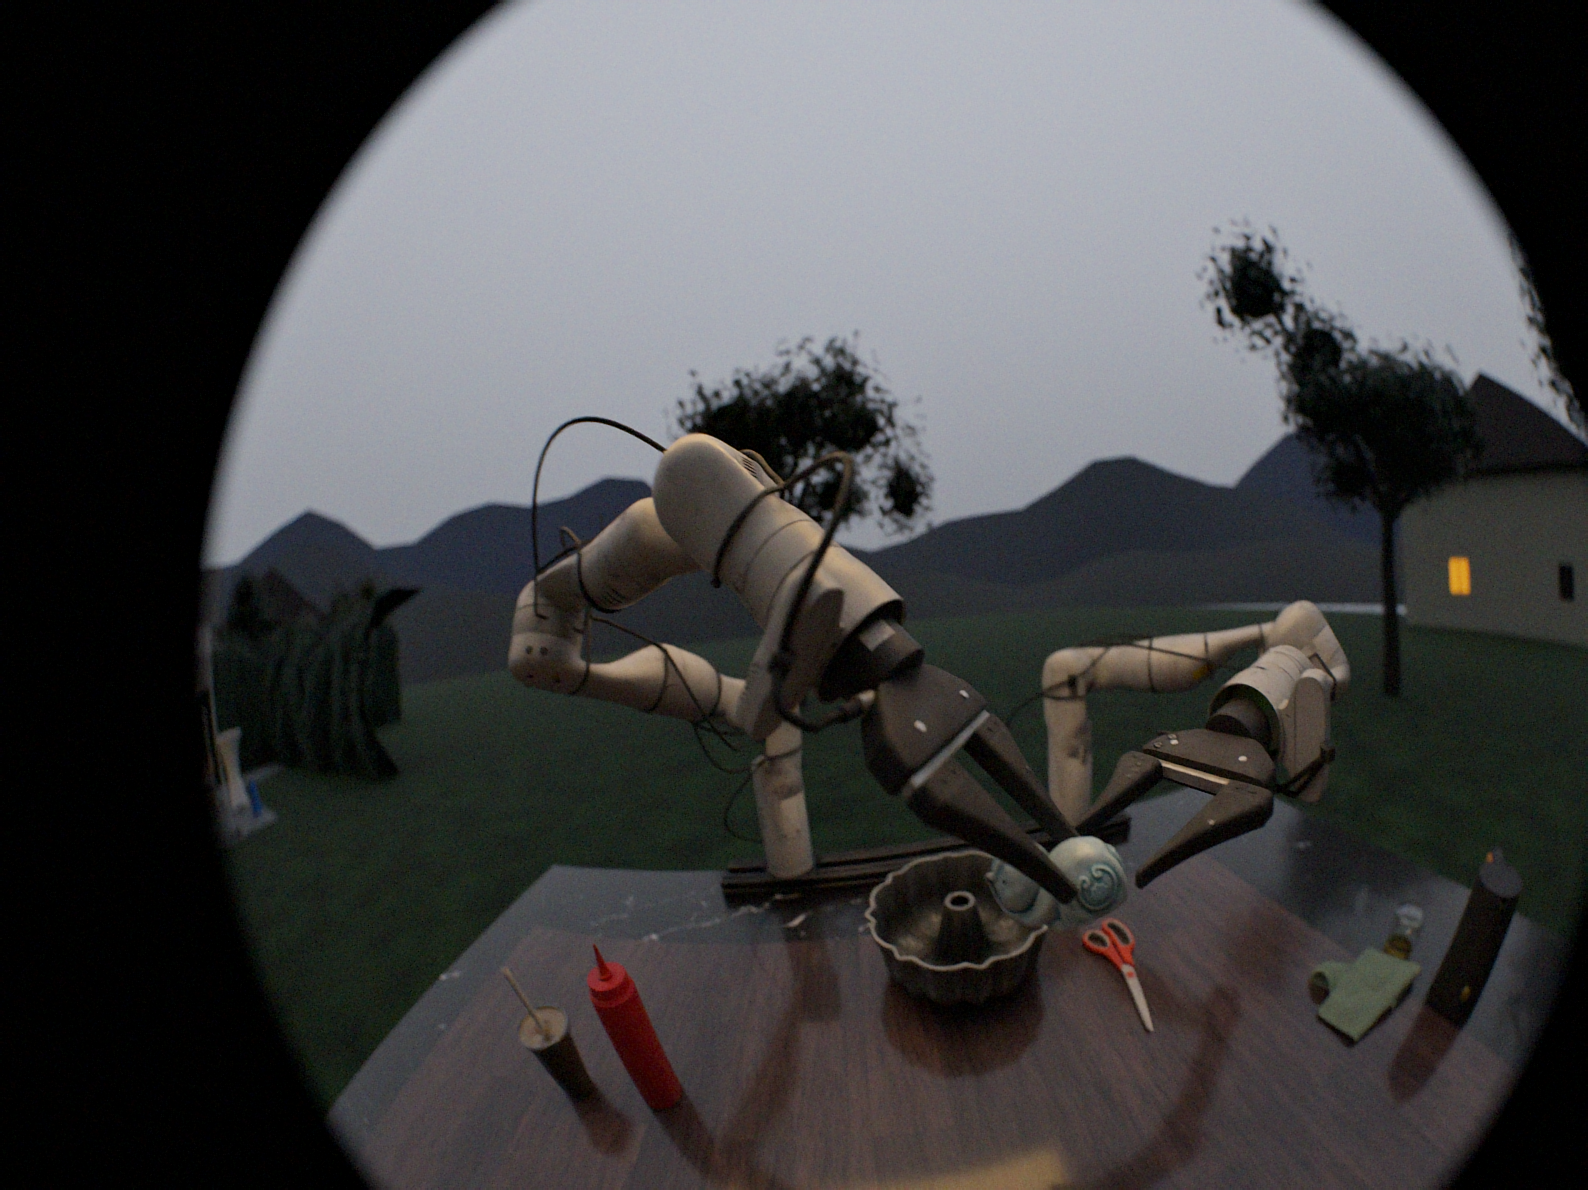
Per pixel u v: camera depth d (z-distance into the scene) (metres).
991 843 0.199
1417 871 0.362
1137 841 0.802
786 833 0.748
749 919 0.679
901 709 0.217
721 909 0.703
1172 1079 0.298
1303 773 0.225
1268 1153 0.159
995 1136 0.292
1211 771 0.247
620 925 0.618
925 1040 0.429
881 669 0.231
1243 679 0.277
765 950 0.599
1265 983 0.364
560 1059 0.263
